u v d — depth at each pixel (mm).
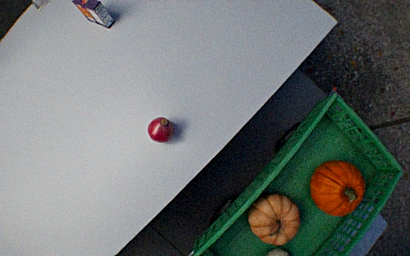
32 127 670
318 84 1426
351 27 1480
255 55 665
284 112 1403
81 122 662
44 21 736
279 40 670
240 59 665
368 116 1379
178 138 641
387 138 1348
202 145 635
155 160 635
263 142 1384
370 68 1427
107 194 627
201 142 636
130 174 632
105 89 672
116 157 641
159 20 698
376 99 1388
